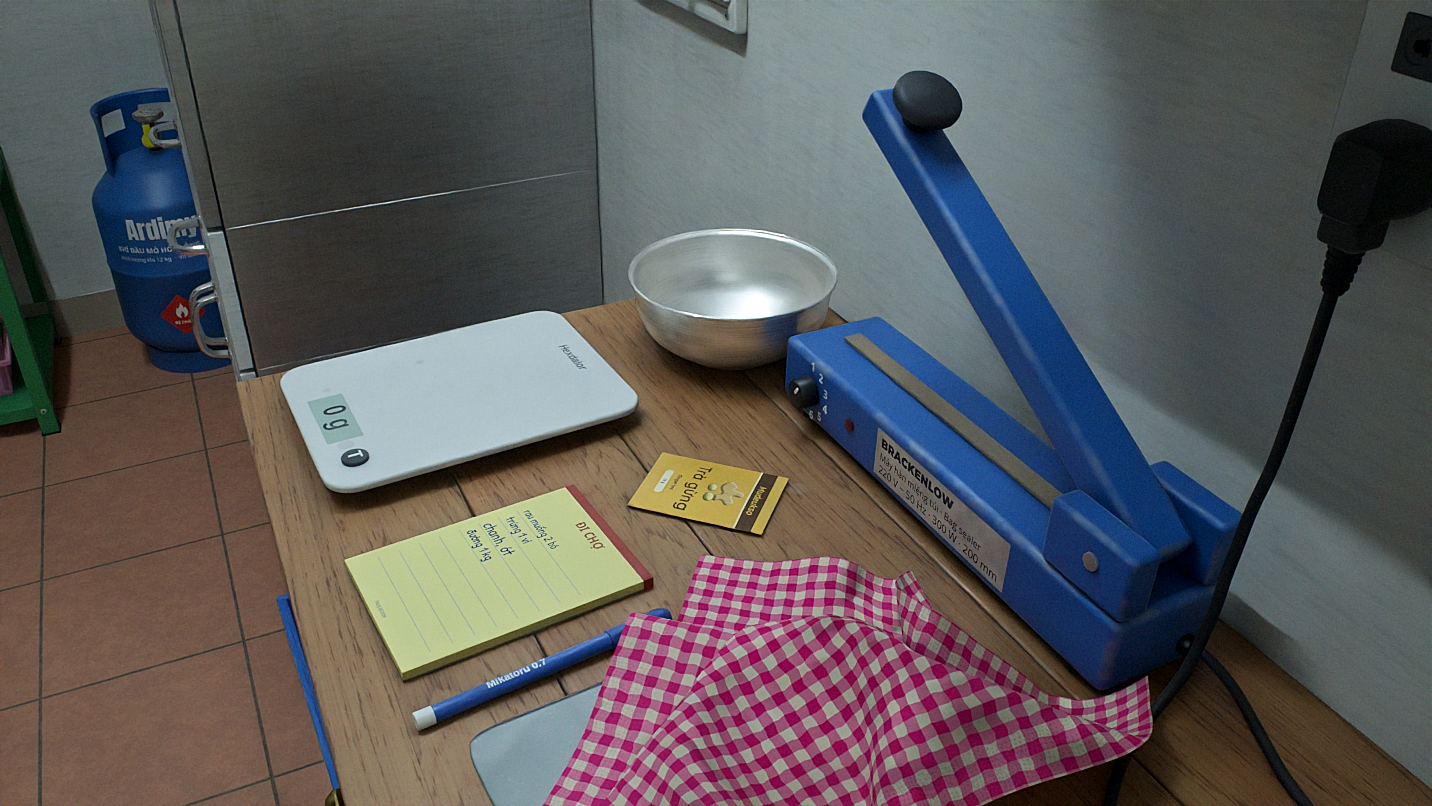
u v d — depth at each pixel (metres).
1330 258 0.445
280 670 1.729
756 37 0.969
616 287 1.444
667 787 0.498
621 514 0.707
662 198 1.240
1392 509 0.522
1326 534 0.559
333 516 0.701
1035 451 0.674
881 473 0.717
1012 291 0.615
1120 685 0.587
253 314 1.292
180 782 1.543
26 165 2.421
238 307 1.282
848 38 0.843
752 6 0.963
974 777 0.500
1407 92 0.428
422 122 1.274
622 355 0.879
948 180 0.648
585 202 1.416
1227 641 0.615
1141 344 0.645
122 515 2.052
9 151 2.393
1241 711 0.553
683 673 0.569
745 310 0.930
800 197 0.964
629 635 0.582
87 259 2.573
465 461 0.731
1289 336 0.553
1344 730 0.560
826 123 0.899
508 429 0.755
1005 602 0.628
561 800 0.519
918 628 0.561
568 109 1.346
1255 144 0.545
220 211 1.250
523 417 0.768
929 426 0.696
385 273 1.341
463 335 0.866
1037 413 0.600
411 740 0.550
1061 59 0.651
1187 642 0.576
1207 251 0.587
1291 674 0.598
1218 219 0.576
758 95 0.990
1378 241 0.436
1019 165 0.705
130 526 2.025
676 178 1.193
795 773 0.523
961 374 0.812
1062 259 0.689
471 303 1.412
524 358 0.837
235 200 1.222
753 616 0.627
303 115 1.211
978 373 0.793
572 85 1.333
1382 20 0.431
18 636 1.779
